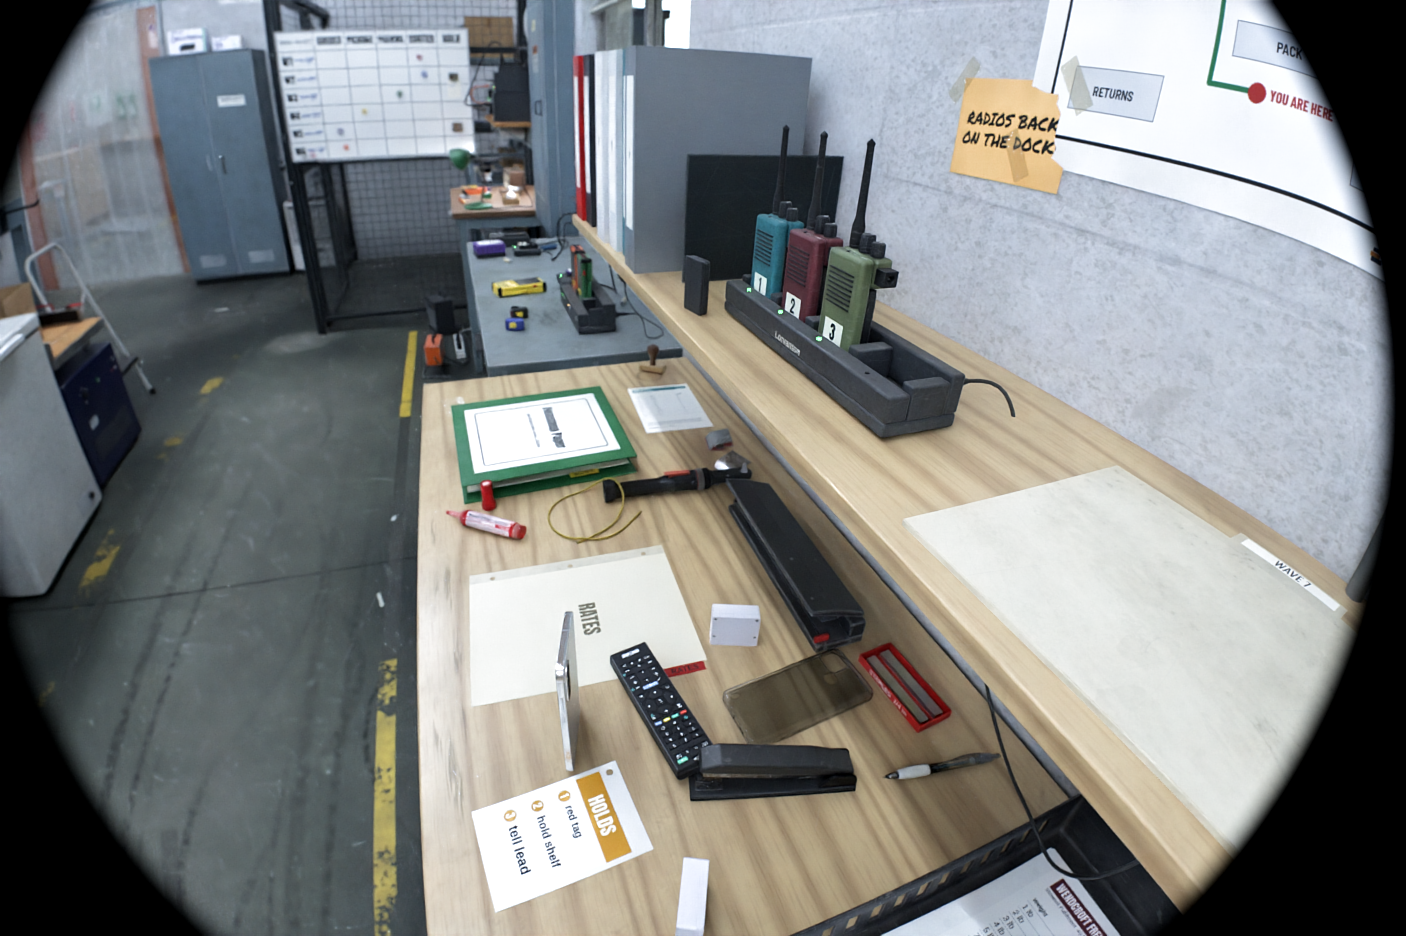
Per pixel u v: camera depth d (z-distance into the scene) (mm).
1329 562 359
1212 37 388
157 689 1573
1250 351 408
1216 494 439
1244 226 399
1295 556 371
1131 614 325
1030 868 518
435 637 754
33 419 1835
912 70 707
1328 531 360
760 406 540
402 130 3562
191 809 1288
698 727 634
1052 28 521
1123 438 513
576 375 1444
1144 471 466
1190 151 427
